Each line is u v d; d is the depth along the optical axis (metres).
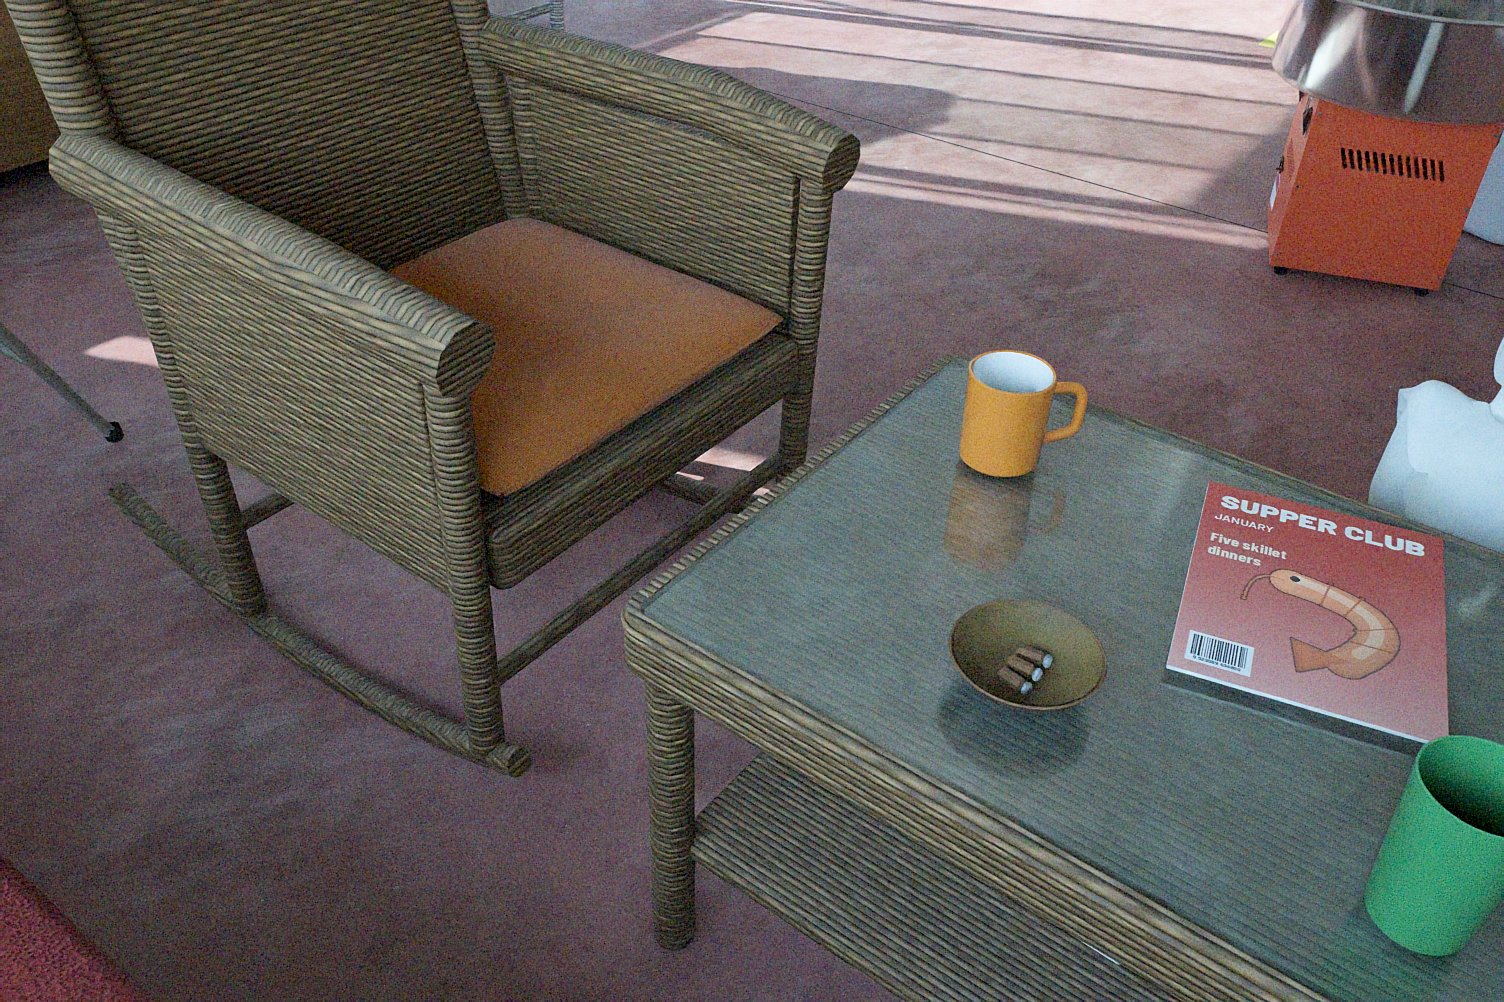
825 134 1.403
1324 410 2.158
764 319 1.501
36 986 0.769
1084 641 0.968
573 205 1.721
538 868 1.361
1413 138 2.346
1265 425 2.115
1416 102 2.229
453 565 1.200
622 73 1.534
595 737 1.515
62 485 1.890
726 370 1.488
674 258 1.649
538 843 1.388
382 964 1.264
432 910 1.316
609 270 1.541
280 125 1.470
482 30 1.645
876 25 3.904
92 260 2.485
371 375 1.146
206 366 1.350
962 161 3.024
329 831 1.393
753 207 1.523
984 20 3.979
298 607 1.687
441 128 1.645
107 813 1.405
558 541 1.297
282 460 1.345
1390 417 2.146
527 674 1.597
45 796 1.421
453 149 1.666
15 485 1.887
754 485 1.643
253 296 1.212
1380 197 2.424
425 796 1.436
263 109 1.451
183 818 1.402
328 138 1.521
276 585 1.721
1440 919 0.756
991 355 1.181
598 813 1.423
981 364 1.179
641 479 1.378
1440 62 2.181
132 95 1.334
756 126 1.441
